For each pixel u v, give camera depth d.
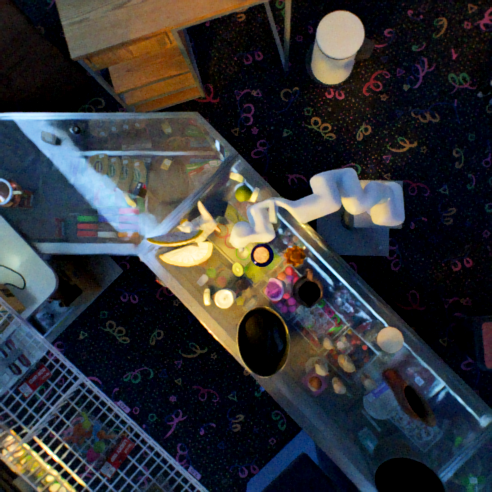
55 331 3.295
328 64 2.919
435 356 2.185
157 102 3.232
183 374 3.227
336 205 1.779
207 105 3.274
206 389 3.213
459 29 3.176
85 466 3.252
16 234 2.298
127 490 3.227
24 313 2.284
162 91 3.036
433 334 3.126
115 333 3.267
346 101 3.211
